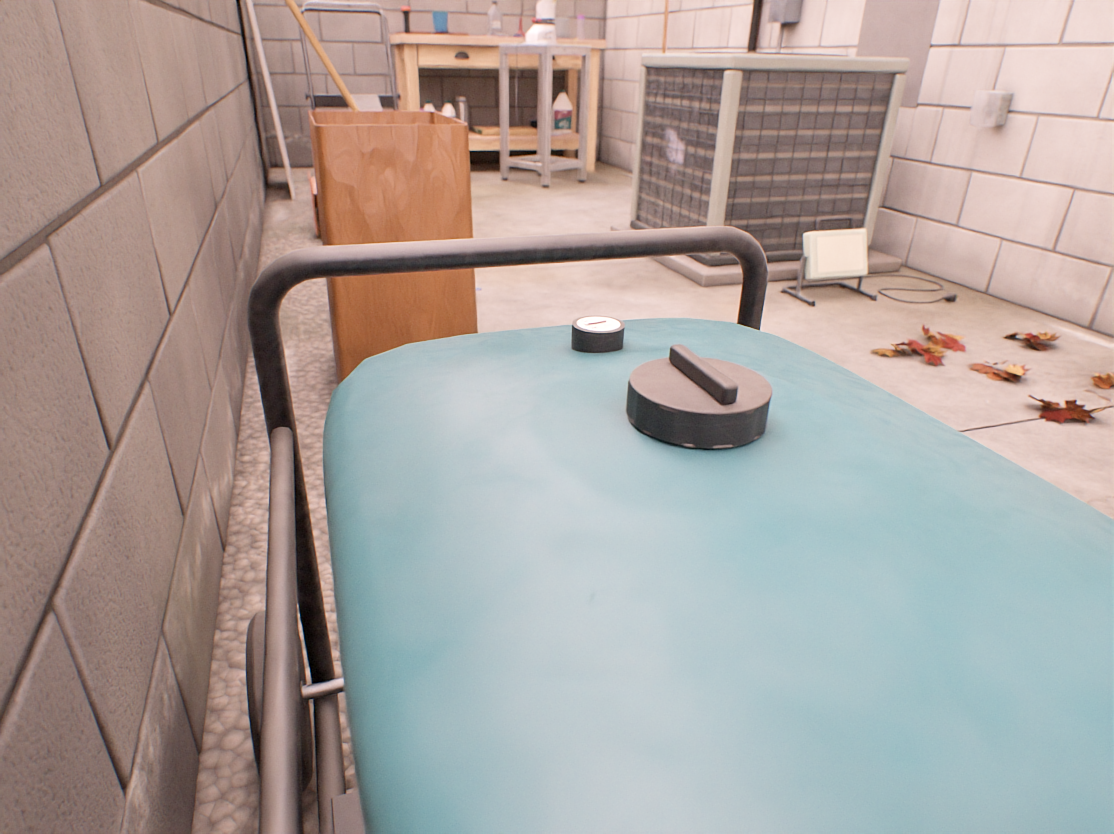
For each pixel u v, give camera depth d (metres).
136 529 0.702
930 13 2.731
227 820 0.780
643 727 0.257
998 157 2.542
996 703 0.271
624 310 2.400
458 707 0.271
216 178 1.766
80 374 0.602
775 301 2.527
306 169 5.154
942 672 0.281
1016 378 1.943
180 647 0.814
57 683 0.475
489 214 3.818
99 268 0.694
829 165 2.718
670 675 0.274
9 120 0.520
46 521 0.493
